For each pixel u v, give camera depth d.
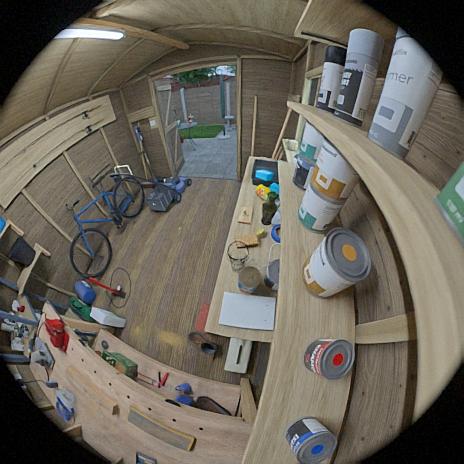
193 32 0.519
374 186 0.064
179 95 3.898
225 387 0.725
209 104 4.202
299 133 0.989
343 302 0.253
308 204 0.333
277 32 0.393
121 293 1.365
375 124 0.096
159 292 1.431
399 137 0.075
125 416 0.197
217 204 2.218
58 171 0.860
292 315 0.252
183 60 0.982
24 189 0.457
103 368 0.337
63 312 0.958
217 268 1.617
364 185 0.310
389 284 0.185
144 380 0.685
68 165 0.980
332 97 0.219
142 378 0.693
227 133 4.424
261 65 0.998
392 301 0.163
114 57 0.461
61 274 1.039
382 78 0.115
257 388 0.788
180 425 0.231
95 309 0.922
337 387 0.139
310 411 0.117
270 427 0.106
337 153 0.202
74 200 1.209
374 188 0.064
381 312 0.182
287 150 0.925
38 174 0.599
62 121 0.629
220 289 0.615
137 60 0.736
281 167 0.573
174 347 1.089
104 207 1.795
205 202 2.251
